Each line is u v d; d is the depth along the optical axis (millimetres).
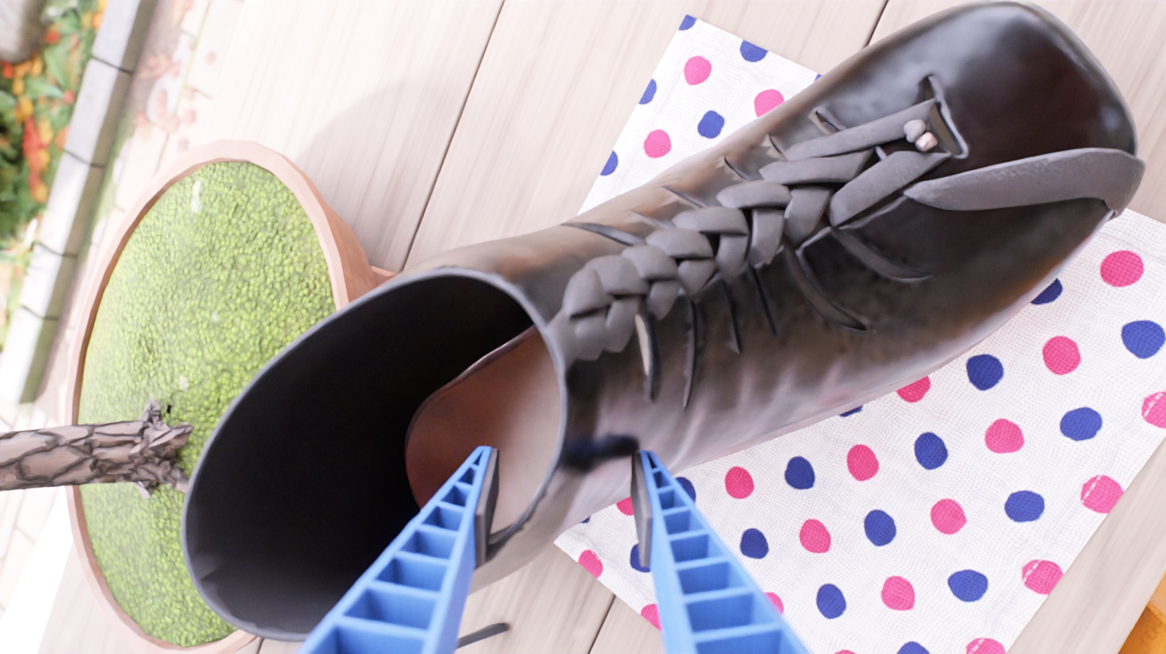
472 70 314
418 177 325
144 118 1478
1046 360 229
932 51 188
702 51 274
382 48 333
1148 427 219
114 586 332
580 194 294
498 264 151
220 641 306
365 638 108
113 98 1479
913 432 244
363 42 338
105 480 285
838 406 230
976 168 181
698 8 276
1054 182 175
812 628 255
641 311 155
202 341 297
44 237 1534
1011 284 188
